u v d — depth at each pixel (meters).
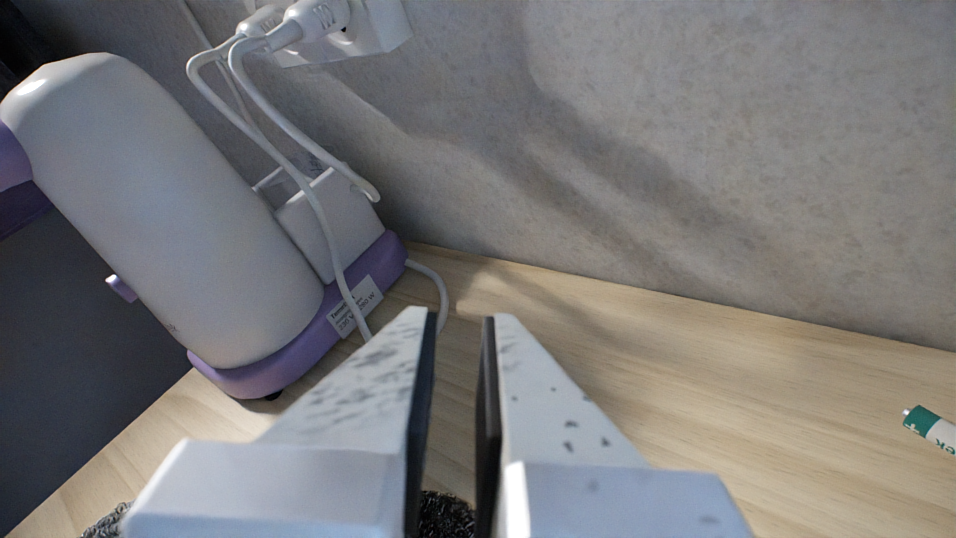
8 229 0.828
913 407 0.219
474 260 0.409
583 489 0.051
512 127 0.301
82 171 0.273
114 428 1.093
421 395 0.073
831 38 0.181
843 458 0.214
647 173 0.267
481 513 0.073
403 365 0.076
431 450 0.289
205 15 0.418
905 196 0.202
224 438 0.357
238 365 0.360
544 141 0.294
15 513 0.992
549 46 0.250
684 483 0.053
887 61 0.176
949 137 0.180
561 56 0.250
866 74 0.182
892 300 0.235
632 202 0.286
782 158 0.220
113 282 0.321
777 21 0.187
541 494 0.050
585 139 0.275
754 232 0.253
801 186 0.224
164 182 0.291
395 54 0.317
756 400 0.245
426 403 0.075
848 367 0.241
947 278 0.214
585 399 0.072
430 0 0.273
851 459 0.213
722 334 0.279
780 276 0.262
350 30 0.292
